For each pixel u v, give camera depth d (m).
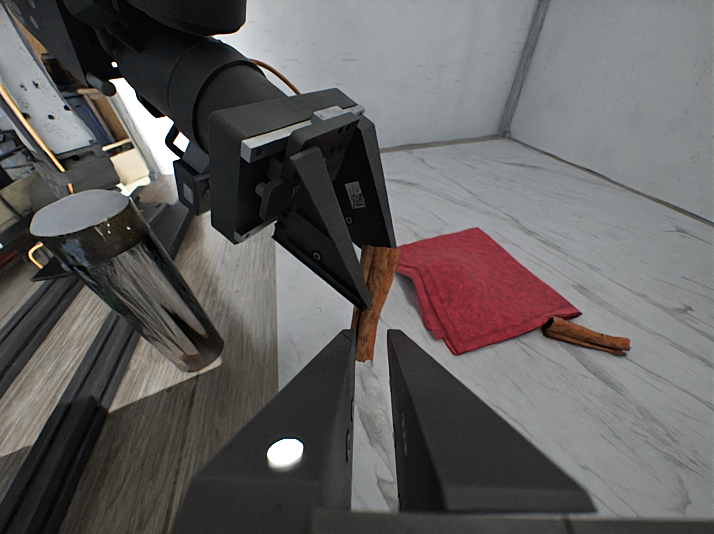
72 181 0.319
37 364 0.297
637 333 0.296
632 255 0.397
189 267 0.418
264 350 0.300
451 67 0.719
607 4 0.542
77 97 3.018
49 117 0.295
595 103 0.600
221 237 0.480
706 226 0.446
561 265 0.386
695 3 0.426
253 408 0.253
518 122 0.820
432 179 0.631
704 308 0.317
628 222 0.464
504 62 0.742
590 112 0.614
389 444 0.226
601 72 0.578
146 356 0.300
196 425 0.243
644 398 0.244
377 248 0.174
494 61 0.731
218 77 0.129
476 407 0.053
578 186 0.576
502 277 0.352
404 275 0.384
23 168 2.252
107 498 0.205
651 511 0.185
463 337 0.292
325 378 0.069
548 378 0.262
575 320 0.313
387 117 0.767
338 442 0.053
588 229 0.452
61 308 0.351
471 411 0.052
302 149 0.111
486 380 0.264
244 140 0.100
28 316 0.313
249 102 0.129
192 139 0.147
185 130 0.144
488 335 0.293
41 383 0.279
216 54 0.130
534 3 0.663
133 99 0.607
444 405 0.054
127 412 0.254
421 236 0.456
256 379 0.275
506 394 0.253
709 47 0.419
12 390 0.274
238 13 0.127
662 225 0.453
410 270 0.342
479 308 0.311
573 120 0.659
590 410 0.238
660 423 0.227
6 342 0.285
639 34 0.502
